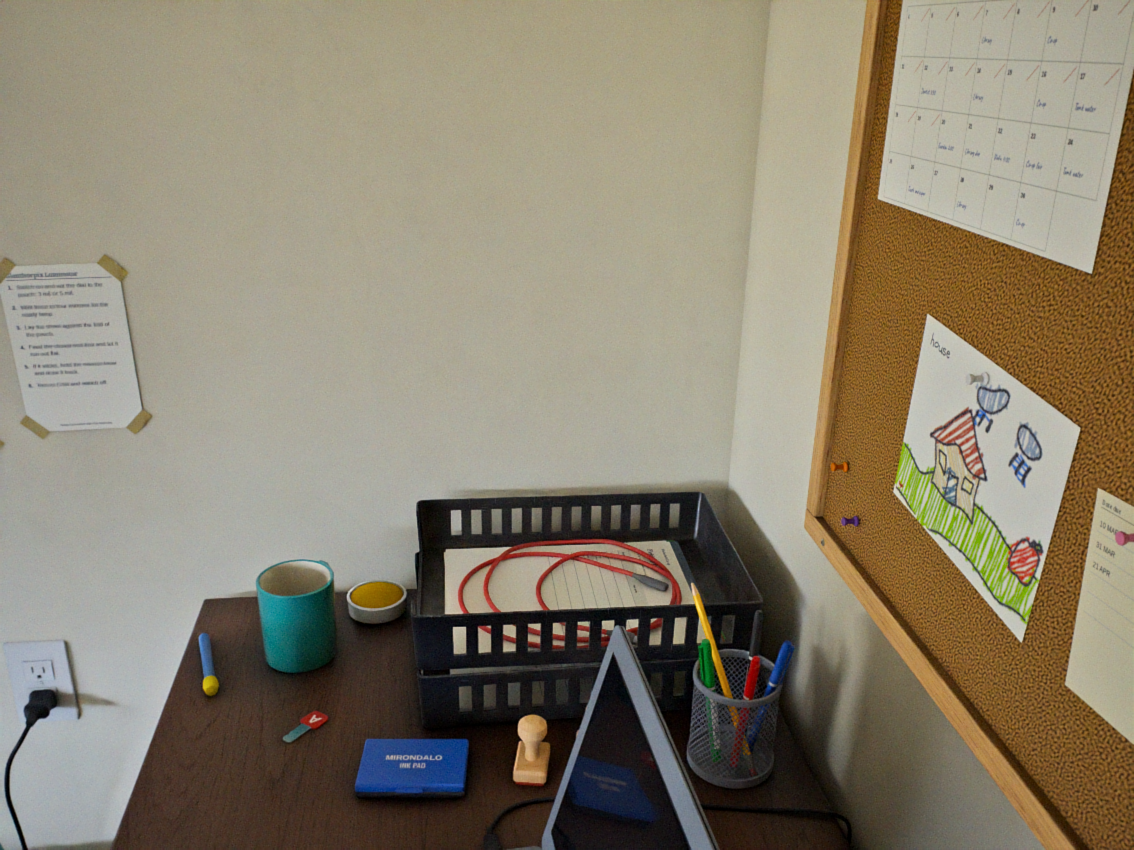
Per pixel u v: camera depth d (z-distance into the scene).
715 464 1.277
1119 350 0.533
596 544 1.225
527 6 1.055
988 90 0.649
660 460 1.265
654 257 1.169
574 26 1.067
